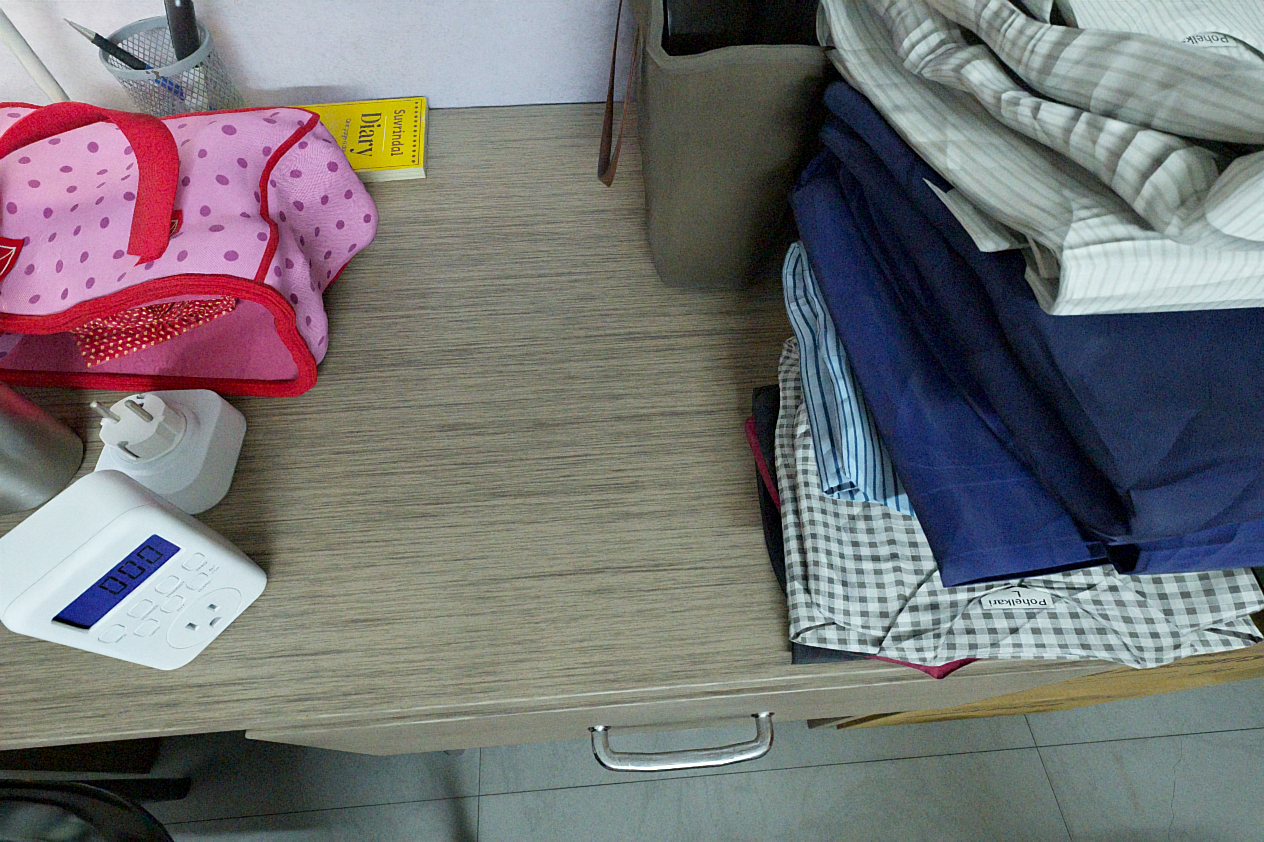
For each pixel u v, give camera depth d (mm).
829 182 328
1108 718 1032
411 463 416
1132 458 173
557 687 346
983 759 1000
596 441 425
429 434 427
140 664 351
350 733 381
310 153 422
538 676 349
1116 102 177
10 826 383
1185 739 1017
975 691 459
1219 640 298
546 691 345
